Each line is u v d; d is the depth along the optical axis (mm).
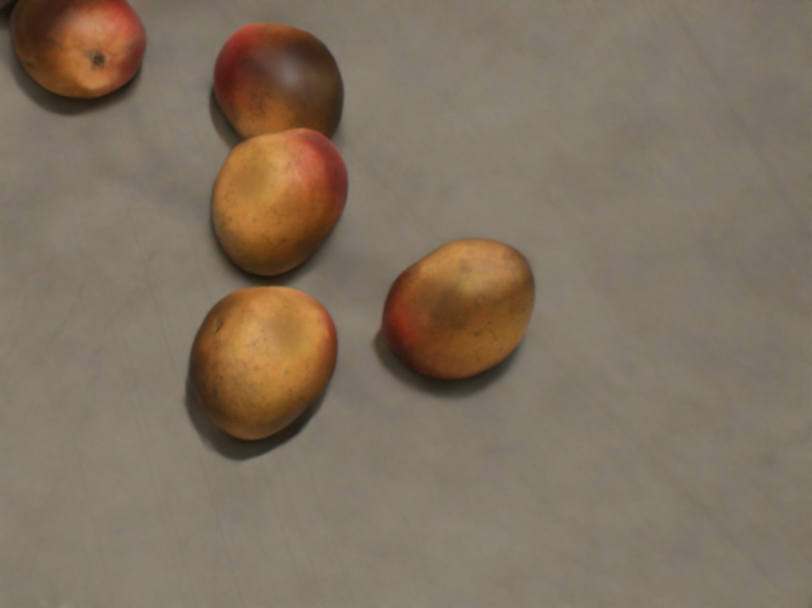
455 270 1190
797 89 1439
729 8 1493
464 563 1193
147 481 1230
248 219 1260
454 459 1239
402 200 1376
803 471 1235
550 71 1455
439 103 1436
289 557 1195
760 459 1240
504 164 1397
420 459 1239
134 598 1178
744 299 1319
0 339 1301
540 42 1474
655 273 1333
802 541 1204
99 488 1227
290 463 1238
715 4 1496
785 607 1177
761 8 1492
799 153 1401
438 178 1389
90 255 1347
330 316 1226
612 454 1242
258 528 1208
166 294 1324
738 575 1189
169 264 1341
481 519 1212
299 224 1256
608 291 1324
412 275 1221
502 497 1222
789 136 1411
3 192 1384
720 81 1446
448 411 1262
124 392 1273
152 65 1463
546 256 1343
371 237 1355
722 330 1303
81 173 1395
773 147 1404
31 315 1314
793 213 1366
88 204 1376
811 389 1274
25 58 1379
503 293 1181
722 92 1439
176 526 1209
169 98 1441
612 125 1420
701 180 1386
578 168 1394
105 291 1326
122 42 1357
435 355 1210
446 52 1469
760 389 1274
